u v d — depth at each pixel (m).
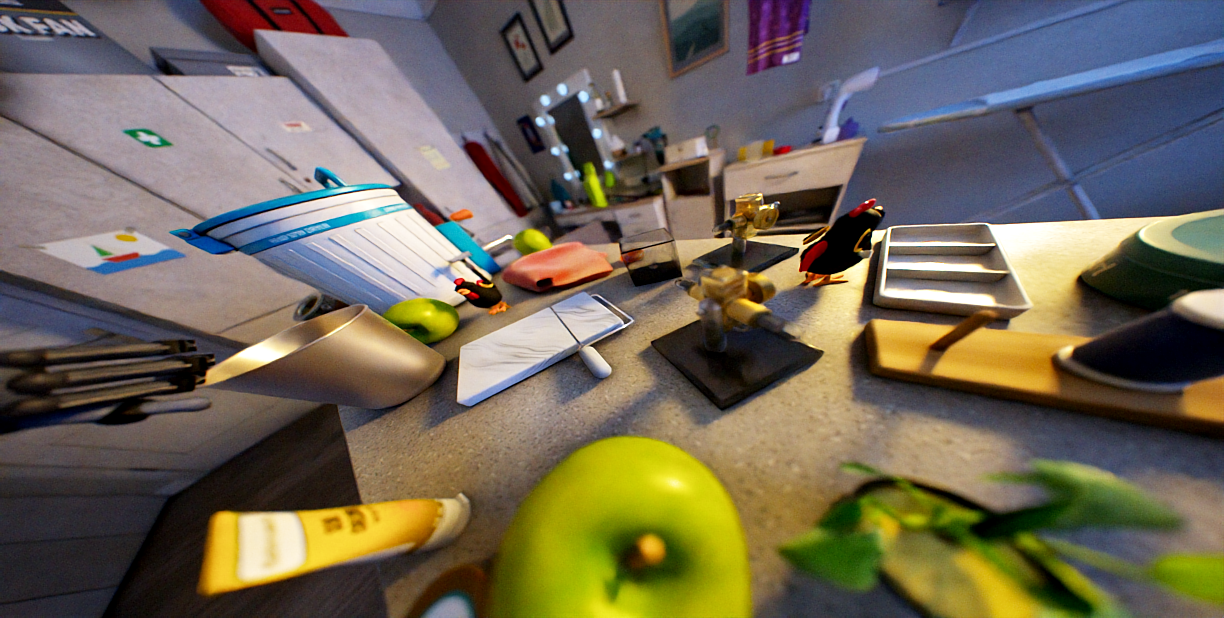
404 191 1.650
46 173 0.793
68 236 0.839
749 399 0.169
